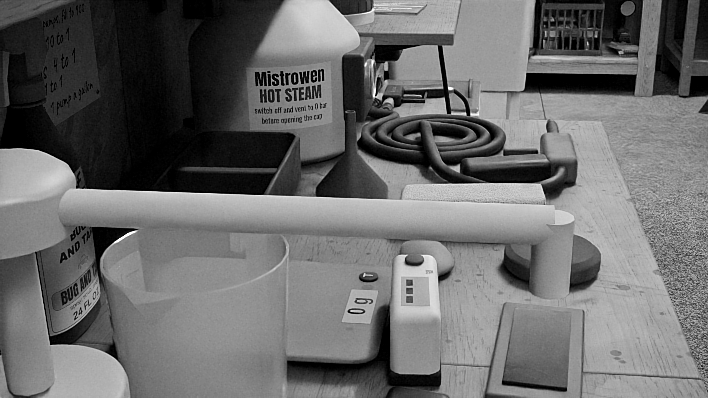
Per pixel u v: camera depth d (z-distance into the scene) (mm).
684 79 4807
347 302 783
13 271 218
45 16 928
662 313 791
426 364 684
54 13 947
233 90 1128
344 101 1167
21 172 209
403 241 945
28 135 703
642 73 4826
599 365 715
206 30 1154
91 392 234
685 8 5271
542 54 4959
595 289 836
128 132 1164
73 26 992
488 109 4696
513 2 2861
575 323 762
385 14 1527
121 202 209
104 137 1088
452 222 198
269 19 1121
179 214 207
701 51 4982
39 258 712
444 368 715
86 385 237
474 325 778
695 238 3130
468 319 788
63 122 980
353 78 1153
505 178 1084
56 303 732
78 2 1002
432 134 1192
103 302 830
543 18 5109
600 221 986
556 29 4900
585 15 4940
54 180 210
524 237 197
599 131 1292
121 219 209
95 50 1054
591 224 978
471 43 2934
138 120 1194
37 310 225
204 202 206
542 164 1082
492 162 1083
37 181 207
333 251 925
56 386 237
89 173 1050
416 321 672
